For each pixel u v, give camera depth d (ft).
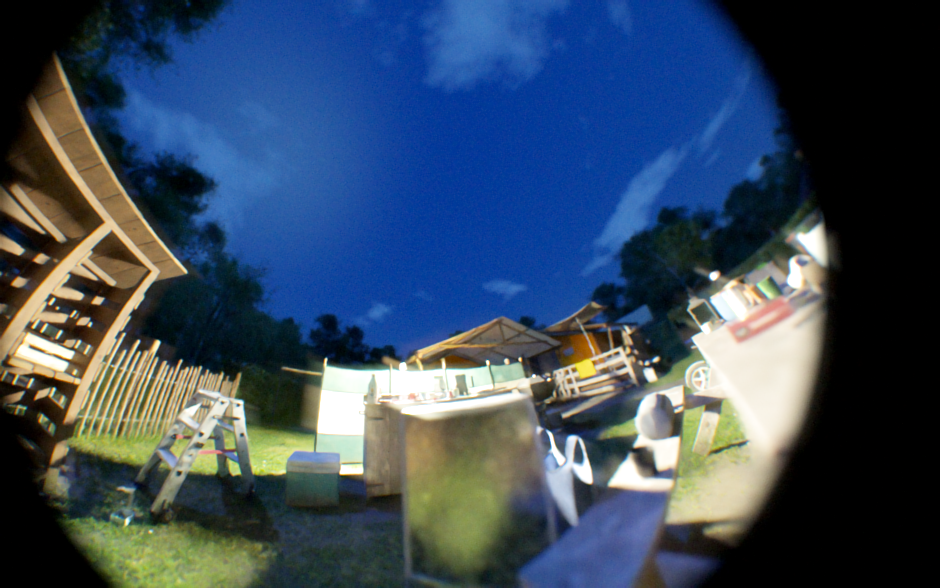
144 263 1.786
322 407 5.734
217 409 2.285
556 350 20.146
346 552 1.237
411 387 7.194
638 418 1.152
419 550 0.828
